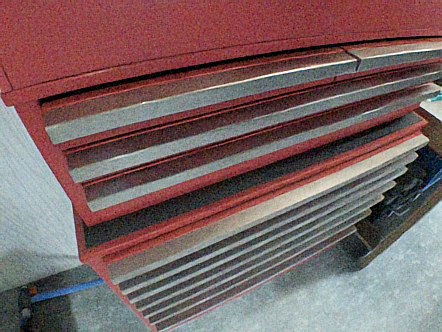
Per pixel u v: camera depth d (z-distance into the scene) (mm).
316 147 581
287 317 1141
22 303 781
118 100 258
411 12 392
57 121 232
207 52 292
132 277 415
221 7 261
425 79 499
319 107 395
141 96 264
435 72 503
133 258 417
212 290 733
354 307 1169
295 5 296
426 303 1165
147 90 272
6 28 186
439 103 802
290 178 518
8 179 748
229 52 304
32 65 217
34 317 1072
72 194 356
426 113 766
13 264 1021
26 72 219
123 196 337
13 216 853
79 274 1235
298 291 1225
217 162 376
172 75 293
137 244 433
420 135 680
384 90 451
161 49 265
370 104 501
